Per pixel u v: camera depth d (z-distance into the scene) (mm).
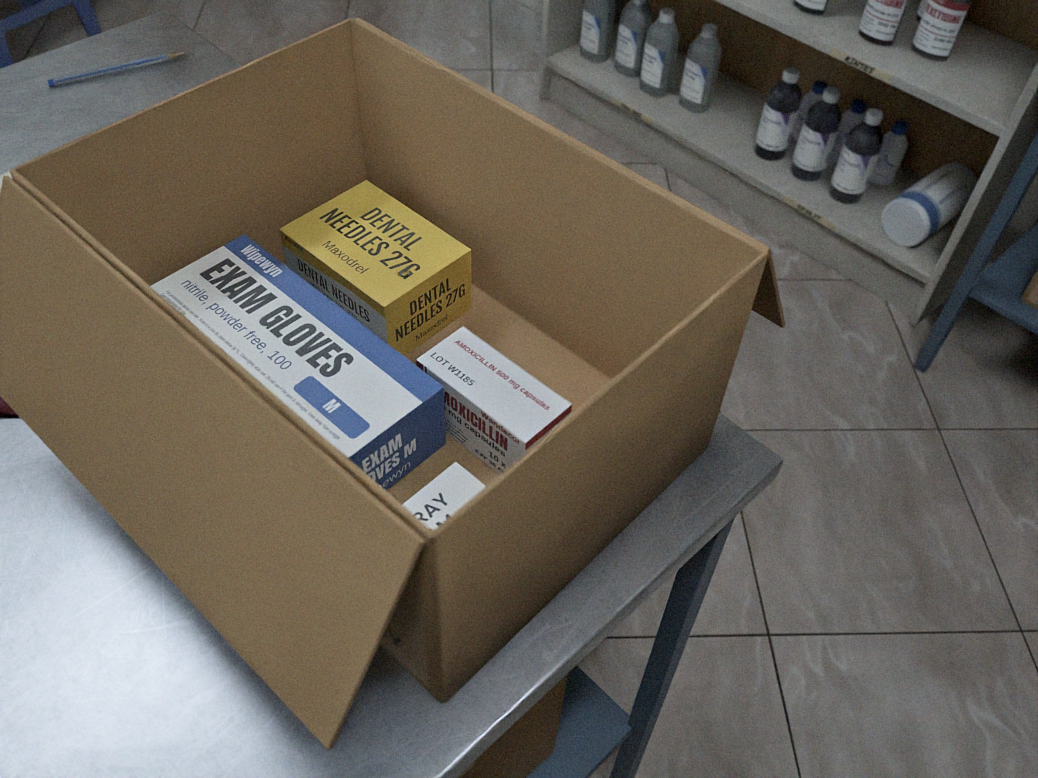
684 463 707
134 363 552
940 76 1677
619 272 690
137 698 590
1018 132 1588
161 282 729
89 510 678
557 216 704
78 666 603
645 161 2253
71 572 646
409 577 495
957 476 1678
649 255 657
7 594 633
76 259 572
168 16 1131
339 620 479
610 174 640
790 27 1776
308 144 789
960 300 1688
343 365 679
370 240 769
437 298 768
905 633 1475
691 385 613
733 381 1804
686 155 2163
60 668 601
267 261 749
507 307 821
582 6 2298
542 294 774
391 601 457
